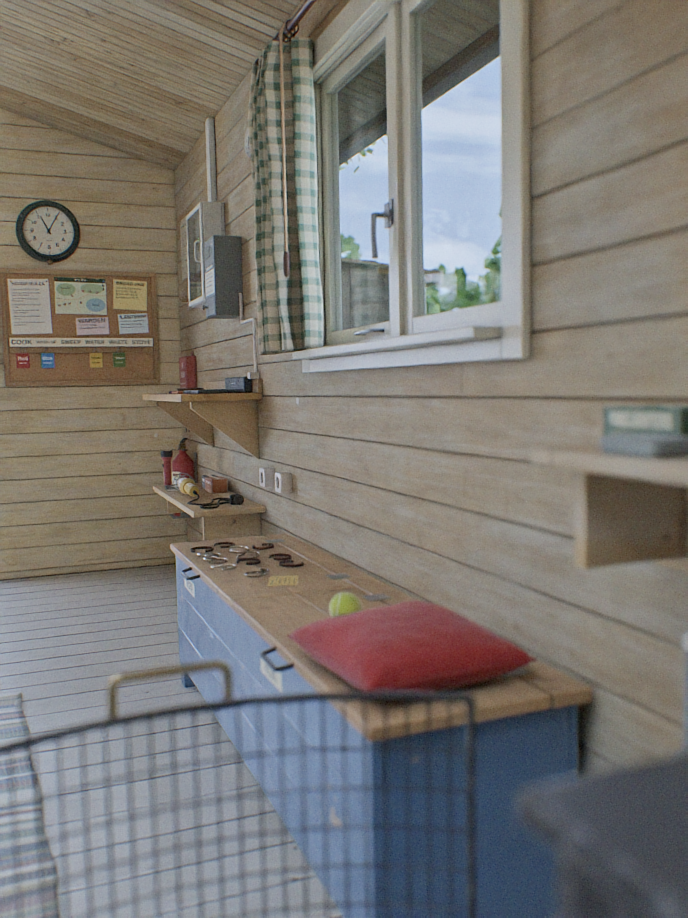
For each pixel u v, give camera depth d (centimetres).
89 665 289.2
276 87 236.1
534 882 135.3
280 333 246.1
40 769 209.9
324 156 246.9
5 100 395.6
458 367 173.4
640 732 127.4
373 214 205.0
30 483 425.9
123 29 295.3
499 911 133.2
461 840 129.6
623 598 129.5
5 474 421.2
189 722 237.8
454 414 175.9
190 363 412.2
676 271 115.9
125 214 433.3
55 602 377.0
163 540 452.8
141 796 195.0
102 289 430.5
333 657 136.9
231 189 334.9
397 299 202.7
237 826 180.8
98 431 436.4
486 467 165.1
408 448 197.4
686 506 111.5
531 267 148.2
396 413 202.3
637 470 90.3
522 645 156.4
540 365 146.6
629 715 129.6
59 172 420.1
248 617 180.6
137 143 412.2
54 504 430.9
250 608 186.9
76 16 293.9
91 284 428.4
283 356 282.8
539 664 145.7
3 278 412.2
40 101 385.8
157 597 382.3
